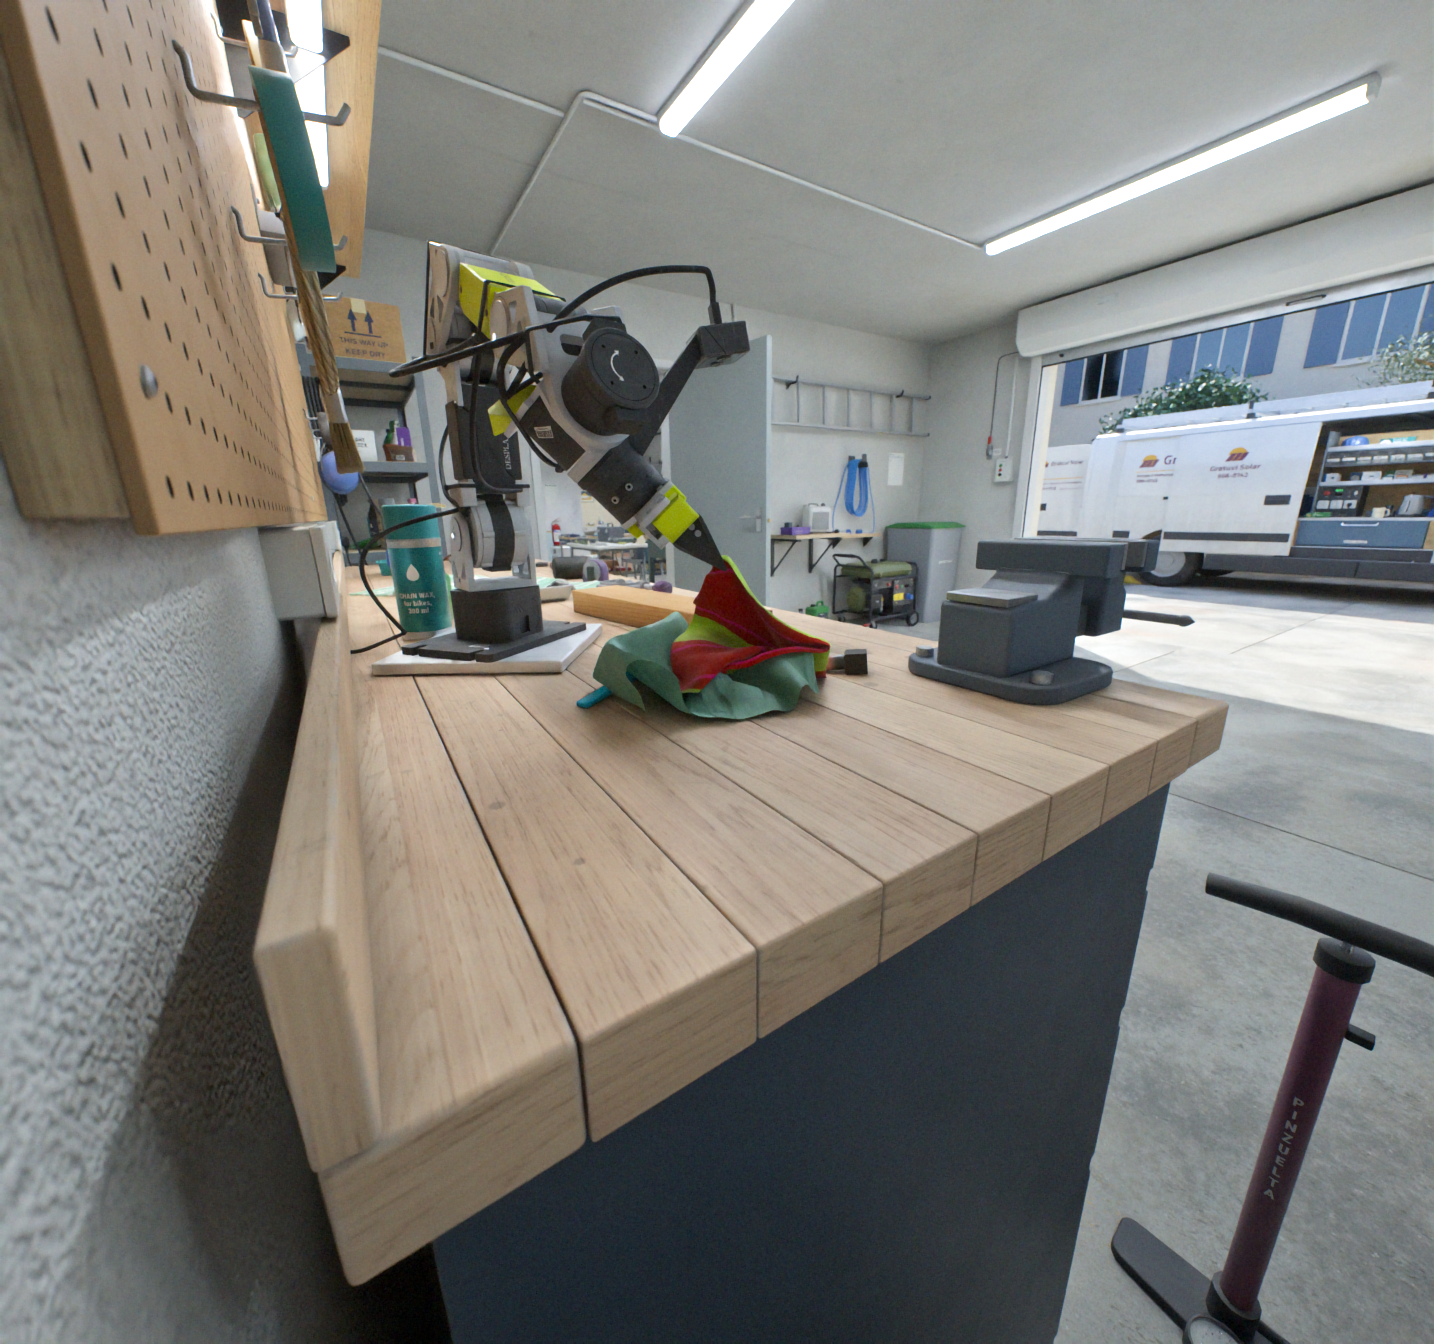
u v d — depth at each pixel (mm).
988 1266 488
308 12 808
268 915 136
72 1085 111
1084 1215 858
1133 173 2600
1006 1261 512
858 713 457
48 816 119
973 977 360
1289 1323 741
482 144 2301
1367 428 6688
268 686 399
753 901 240
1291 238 3097
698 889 251
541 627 692
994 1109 423
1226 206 2909
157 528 138
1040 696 463
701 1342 281
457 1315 198
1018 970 395
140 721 174
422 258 3102
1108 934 480
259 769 324
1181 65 1961
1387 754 2374
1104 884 451
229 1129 185
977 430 5063
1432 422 6288
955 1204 420
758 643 561
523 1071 170
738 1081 255
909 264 3525
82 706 141
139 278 161
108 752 150
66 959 116
